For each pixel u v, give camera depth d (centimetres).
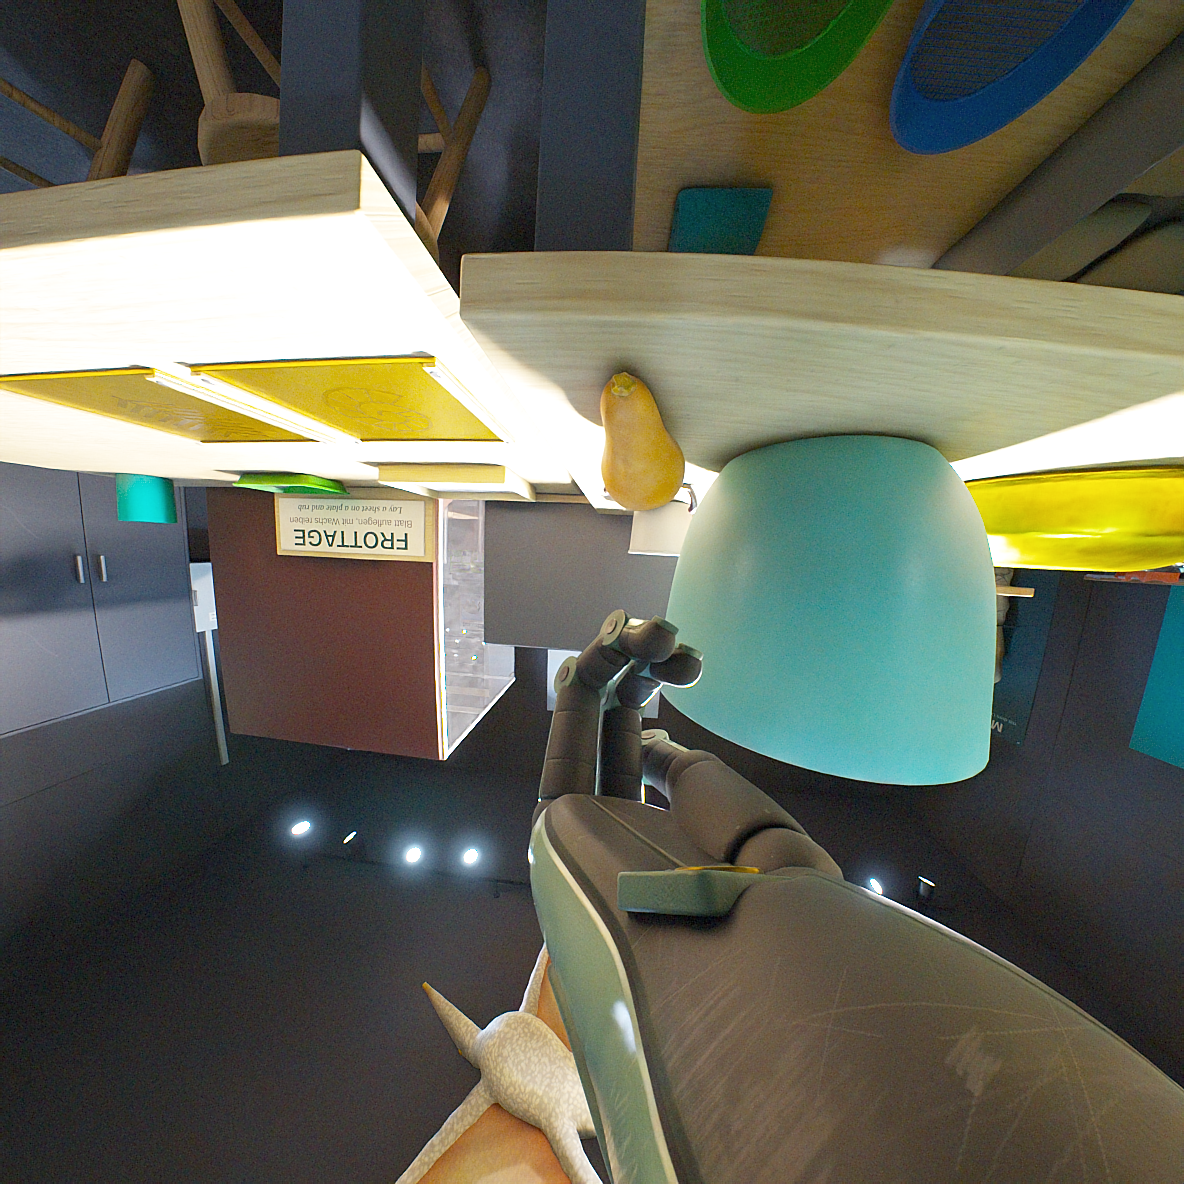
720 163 43.1
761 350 14.4
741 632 23.1
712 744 359.9
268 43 42.9
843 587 19.6
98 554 161.1
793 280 12.3
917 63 31.4
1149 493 23.6
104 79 45.3
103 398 29.6
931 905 219.9
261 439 42.8
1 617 131.4
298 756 328.1
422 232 39.3
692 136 40.2
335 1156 118.1
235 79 46.6
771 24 29.7
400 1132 126.1
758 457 25.8
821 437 23.1
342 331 20.8
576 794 7.6
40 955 161.4
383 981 177.9
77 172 58.4
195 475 71.4
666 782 8.6
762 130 38.9
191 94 48.1
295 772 324.8
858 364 14.7
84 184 13.1
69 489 149.3
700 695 25.5
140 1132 116.3
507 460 53.6
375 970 182.7
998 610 245.0
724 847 5.2
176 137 53.9
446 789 342.5
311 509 83.6
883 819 323.8
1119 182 31.0
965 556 19.0
